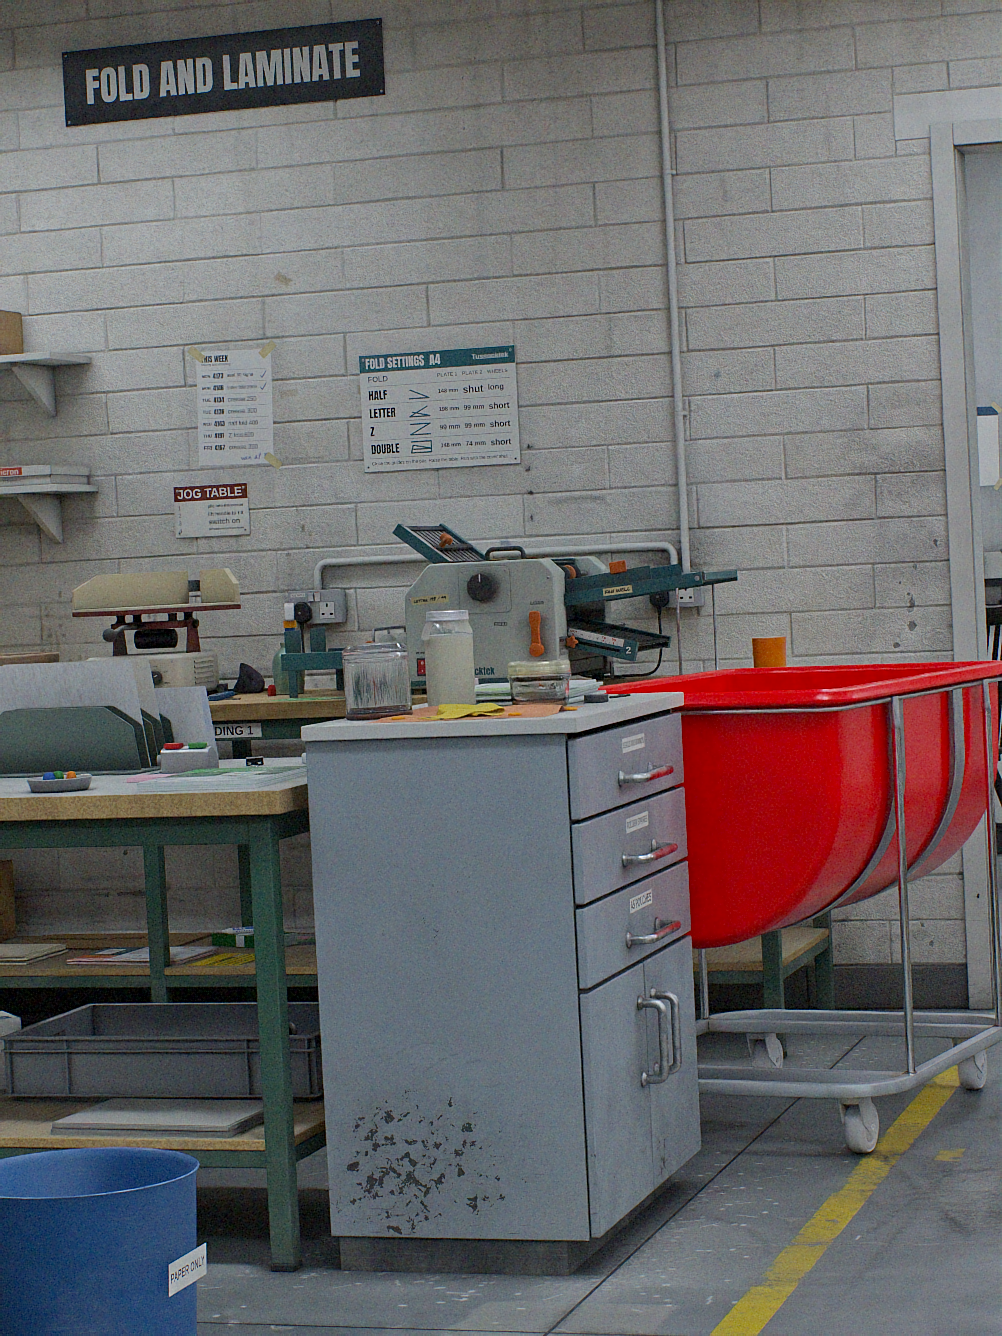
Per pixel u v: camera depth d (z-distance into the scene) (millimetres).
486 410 7705
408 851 4894
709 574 7038
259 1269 5013
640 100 7553
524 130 7644
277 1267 4985
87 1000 8116
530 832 4833
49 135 8026
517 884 4843
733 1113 6200
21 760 5583
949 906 7425
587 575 7430
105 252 7996
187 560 7970
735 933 5558
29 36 8030
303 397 7852
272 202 7852
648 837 5224
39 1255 3665
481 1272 4904
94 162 7993
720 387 7529
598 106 7586
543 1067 4845
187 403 7948
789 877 5499
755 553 7524
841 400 7442
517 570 7023
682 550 7558
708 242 7520
